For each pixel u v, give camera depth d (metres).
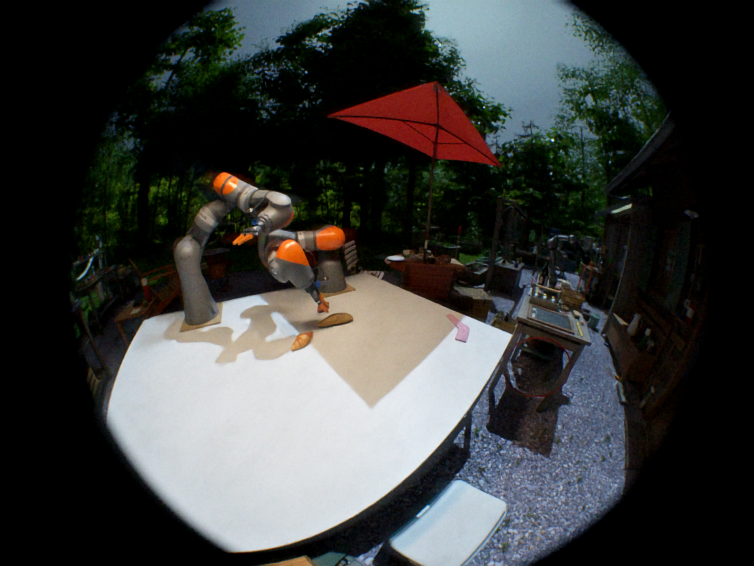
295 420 0.389
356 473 0.274
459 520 0.240
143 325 0.426
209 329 0.652
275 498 0.154
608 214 2.764
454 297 2.152
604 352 1.341
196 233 0.630
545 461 0.525
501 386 1.288
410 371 0.641
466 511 0.274
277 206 0.695
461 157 2.542
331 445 0.340
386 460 0.317
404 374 0.625
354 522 0.349
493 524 0.178
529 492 0.368
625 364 0.814
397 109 1.293
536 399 1.064
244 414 0.347
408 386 0.571
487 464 0.654
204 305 0.681
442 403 0.499
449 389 0.555
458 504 0.313
